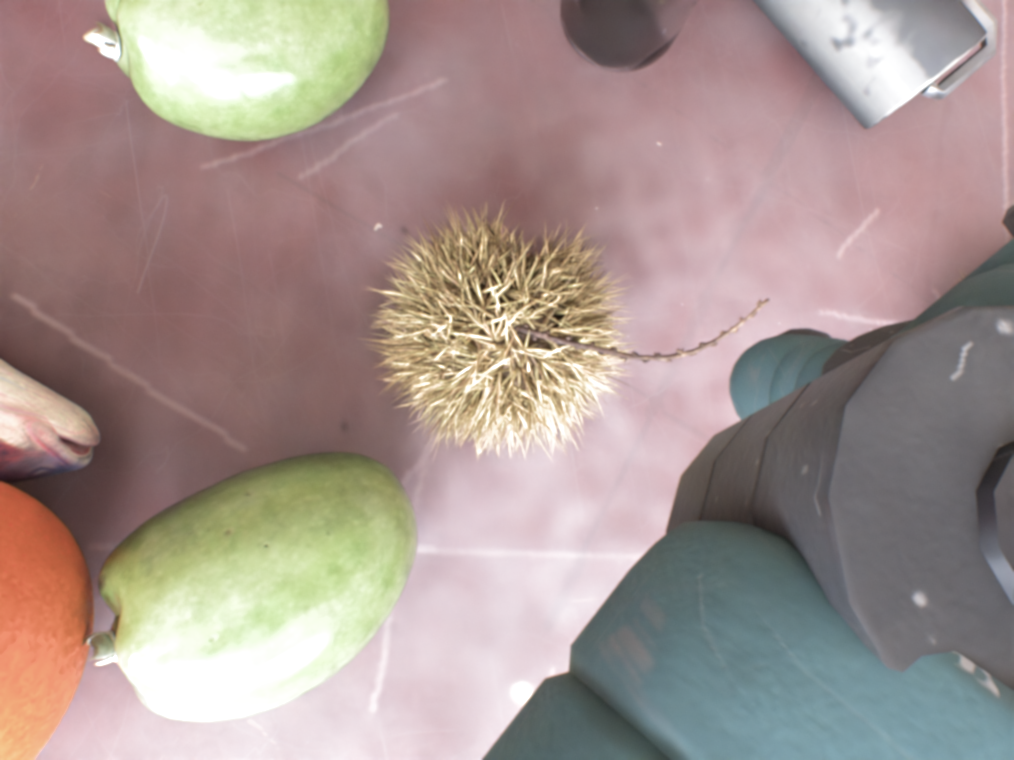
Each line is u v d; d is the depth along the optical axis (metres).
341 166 0.196
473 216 0.200
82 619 0.138
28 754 0.128
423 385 0.162
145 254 0.183
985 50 0.210
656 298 0.205
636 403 0.199
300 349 0.185
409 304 0.174
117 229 0.183
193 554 0.133
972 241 0.228
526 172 0.205
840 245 0.219
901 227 0.224
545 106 0.210
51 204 0.181
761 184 0.218
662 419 0.199
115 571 0.138
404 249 0.195
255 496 0.141
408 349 0.160
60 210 0.181
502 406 0.169
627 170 0.211
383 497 0.148
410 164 0.200
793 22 0.210
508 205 0.202
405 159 0.200
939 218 0.227
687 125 0.217
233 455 0.178
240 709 0.135
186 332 0.181
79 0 0.191
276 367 0.184
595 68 0.215
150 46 0.151
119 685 0.165
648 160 0.213
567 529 0.189
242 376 0.182
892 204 0.225
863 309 0.217
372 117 0.200
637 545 0.192
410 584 0.180
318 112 0.174
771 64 0.226
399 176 0.198
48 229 0.180
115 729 0.163
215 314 0.183
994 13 0.246
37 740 0.129
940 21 0.191
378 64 0.203
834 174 0.223
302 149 0.195
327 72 0.165
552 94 0.211
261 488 0.143
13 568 0.124
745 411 0.078
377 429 0.185
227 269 0.186
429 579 0.181
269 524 0.137
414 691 0.176
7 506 0.132
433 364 0.162
